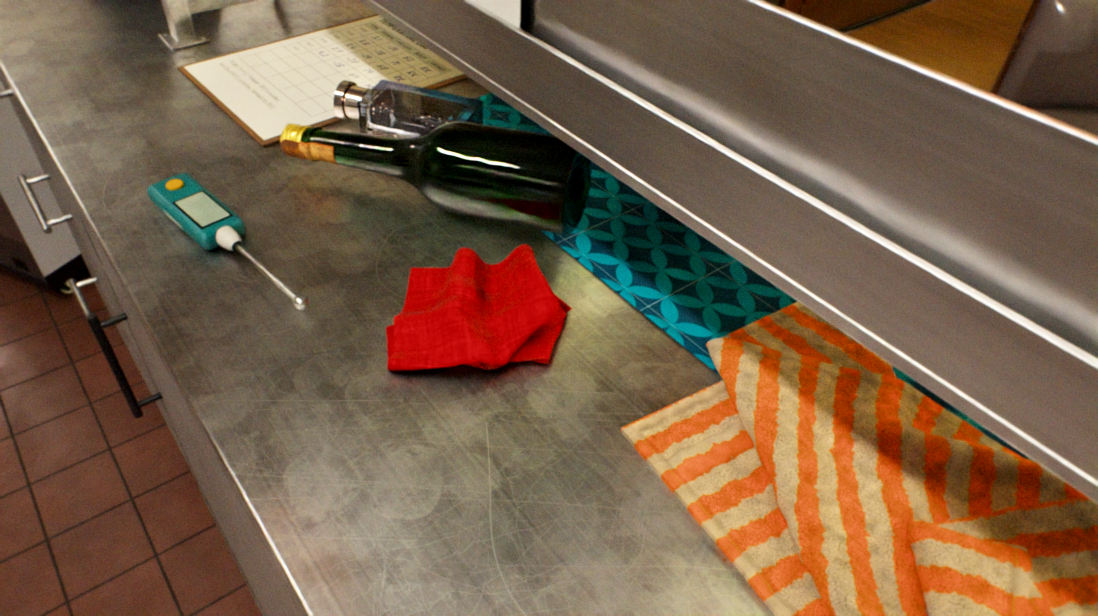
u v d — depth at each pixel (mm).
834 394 559
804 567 468
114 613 1365
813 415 539
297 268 669
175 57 963
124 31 1014
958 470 504
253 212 728
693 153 267
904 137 212
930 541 445
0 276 2016
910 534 457
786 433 514
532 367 590
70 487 1552
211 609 1374
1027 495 499
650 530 489
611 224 726
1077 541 467
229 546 1299
